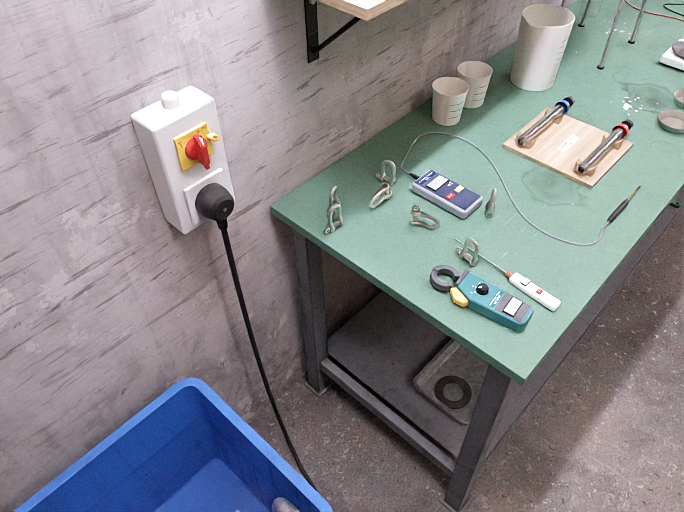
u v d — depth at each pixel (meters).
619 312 2.060
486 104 1.551
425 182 1.291
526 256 1.170
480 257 1.169
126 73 0.870
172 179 0.958
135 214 1.022
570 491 1.631
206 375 1.463
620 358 1.929
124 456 1.153
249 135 1.136
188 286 1.232
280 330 1.632
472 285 1.083
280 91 1.138
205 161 0.946
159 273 1.145
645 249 2.024
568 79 1.634
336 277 1.724
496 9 1.621
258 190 1.243
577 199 1.286
